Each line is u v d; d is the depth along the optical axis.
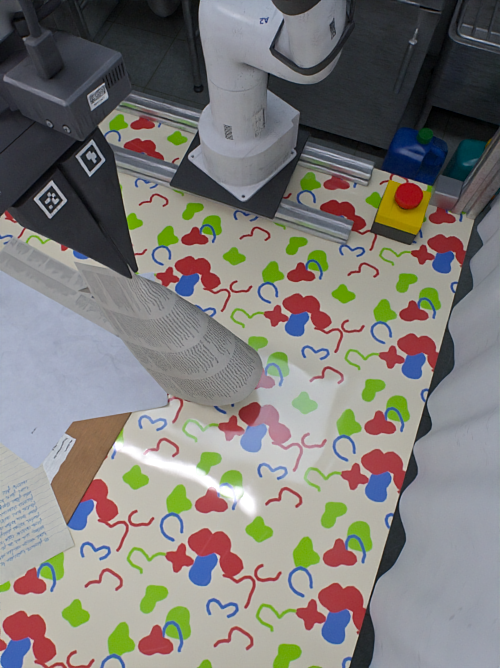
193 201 0.789
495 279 0.575
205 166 0.755
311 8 0.385
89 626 0.591
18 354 0.703
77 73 0.218
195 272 0.747
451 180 0.752
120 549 0.620
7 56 0.249
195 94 1.912
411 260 0.748
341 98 1.579
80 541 0.624
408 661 0.448
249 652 0.579
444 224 0.767
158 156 0.820
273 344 0.707
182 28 2.035
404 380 0.686
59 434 0.666
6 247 0.767
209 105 0.714
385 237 0.761
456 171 1.544
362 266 0.746
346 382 0.687
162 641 0.584
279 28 0.492
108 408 0.676
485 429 0.450
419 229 0.710
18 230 0.778
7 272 0.752
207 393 0.535
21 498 0.638
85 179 0.331
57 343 0.709
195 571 0.610
